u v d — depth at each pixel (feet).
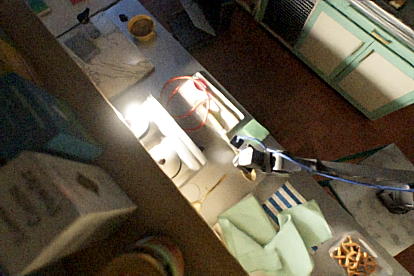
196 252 1.167
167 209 1.227
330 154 5.949
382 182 3.292
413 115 6.237
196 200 2.813
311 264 2.513
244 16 7.214
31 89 1.041
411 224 3.136
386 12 4.035
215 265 1.150
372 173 1.883
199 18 6.463
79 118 1.369
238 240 2.590
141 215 1.219
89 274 1.143
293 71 6.647
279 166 2.127
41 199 0.709
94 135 1.347
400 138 6.059
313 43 5.571
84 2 3.687
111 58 3.288
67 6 3.665
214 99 3.126
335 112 6.278
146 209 1.228
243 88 6.502
